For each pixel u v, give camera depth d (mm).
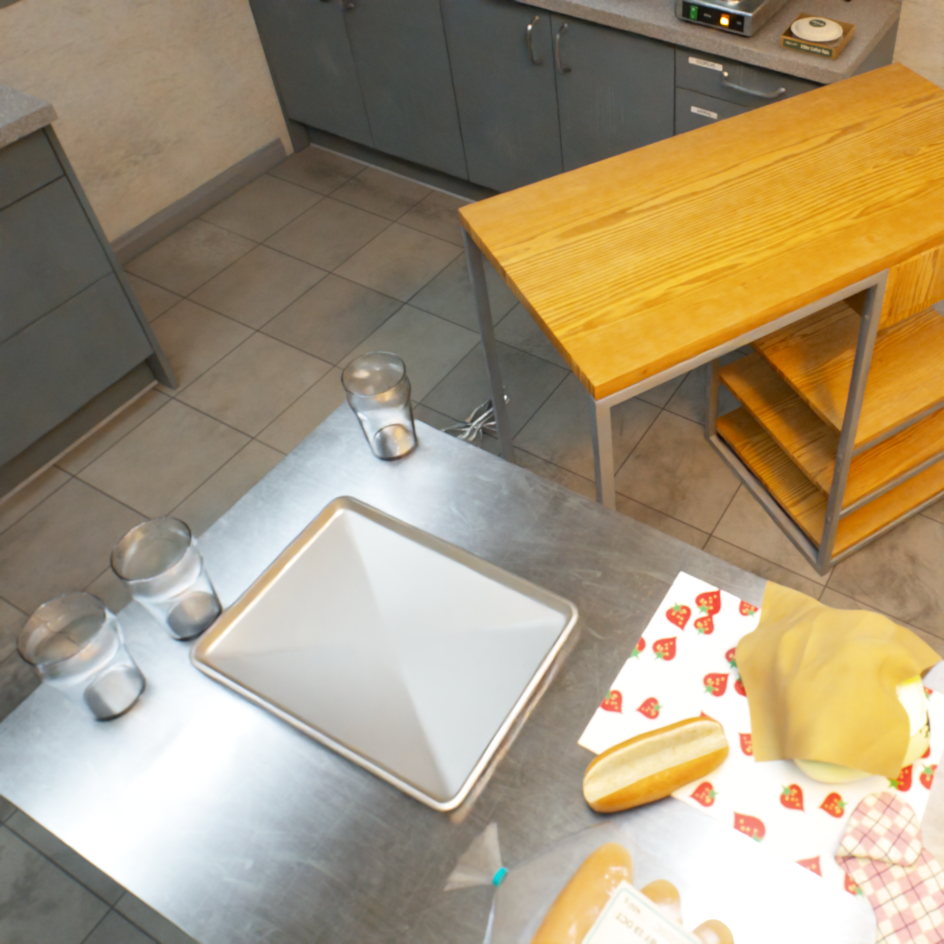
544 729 1093
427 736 1082
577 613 1184
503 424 2043
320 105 3294
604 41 2562
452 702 1112
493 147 3014
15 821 1821
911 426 2288
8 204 2074
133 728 1081
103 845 992
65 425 2446
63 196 2179
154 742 1070
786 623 1158
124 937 1687
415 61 2946
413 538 1272
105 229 2945
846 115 1955
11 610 2143
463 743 1078
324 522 1285
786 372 2107
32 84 2610
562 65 2681
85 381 2383
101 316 2366
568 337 1448
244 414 2587
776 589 1229
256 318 2867
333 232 3185
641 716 1106
